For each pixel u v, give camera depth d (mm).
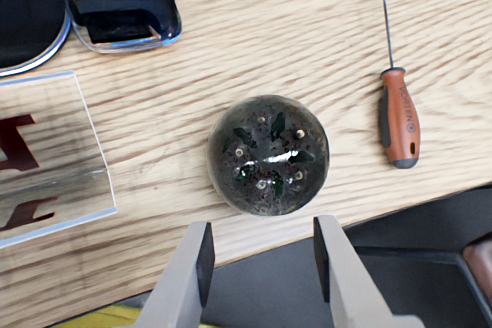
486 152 350
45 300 254
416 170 332
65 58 282
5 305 249
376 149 327
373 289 126
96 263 264
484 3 376
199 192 287
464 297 1158
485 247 634
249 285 1023
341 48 336
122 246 269
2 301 249
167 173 284
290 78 320
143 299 964
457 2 370
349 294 124
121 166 278
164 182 283
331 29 336
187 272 142
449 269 1163
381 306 119
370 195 318
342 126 323
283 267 1052
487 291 644
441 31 361
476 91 359
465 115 352
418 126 311
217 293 1002
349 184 316
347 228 1114
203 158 292
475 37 368
